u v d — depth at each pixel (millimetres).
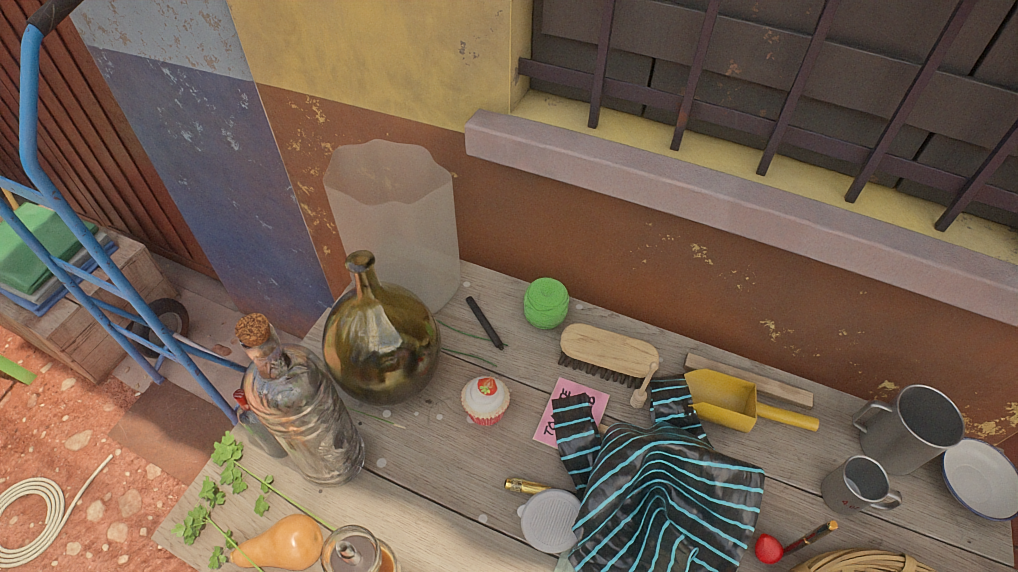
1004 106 522
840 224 626
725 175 679
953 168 604
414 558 663
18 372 1581
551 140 722
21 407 1575
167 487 1432
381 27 732
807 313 787
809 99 628
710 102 687
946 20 504
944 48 483
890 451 691
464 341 863
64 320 1452
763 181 672
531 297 841
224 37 868
